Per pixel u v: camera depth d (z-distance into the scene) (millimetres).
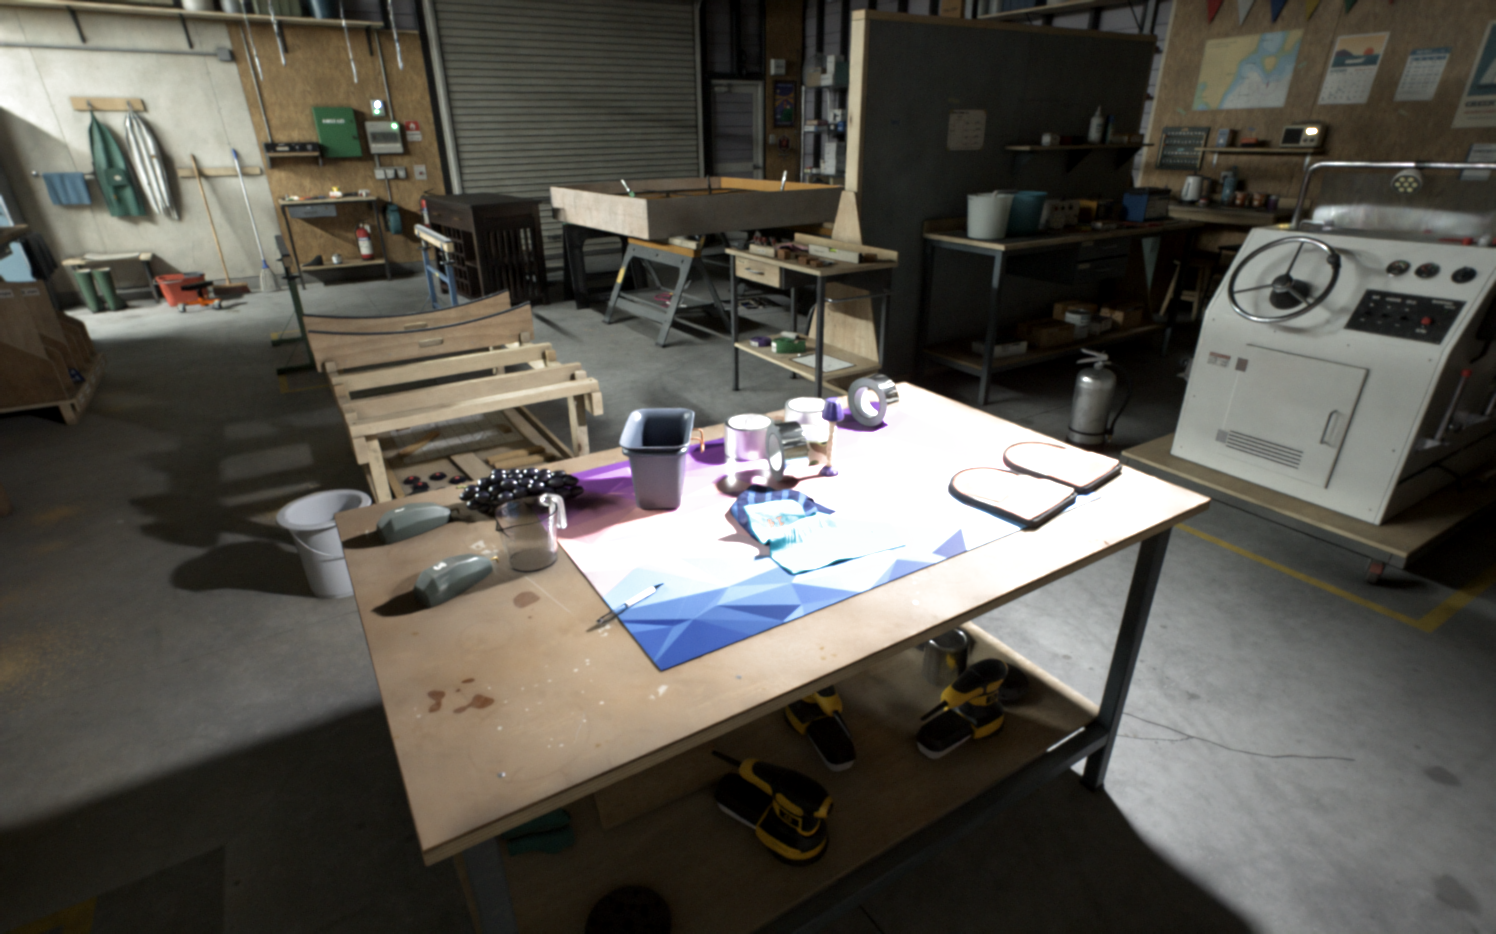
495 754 898
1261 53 5673
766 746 1695
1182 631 2399
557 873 1405
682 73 9355
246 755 1959
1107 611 2505
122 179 6934
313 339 3138
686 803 1552
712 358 5272
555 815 1482
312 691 2182
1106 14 6678
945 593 1199
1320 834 1708
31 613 2551
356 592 1216
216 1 6989
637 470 1419
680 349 5492
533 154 8781
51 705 2139
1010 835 1716
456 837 794
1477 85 4754
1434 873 1619
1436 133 4960
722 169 10210
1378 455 2610
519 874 1404
